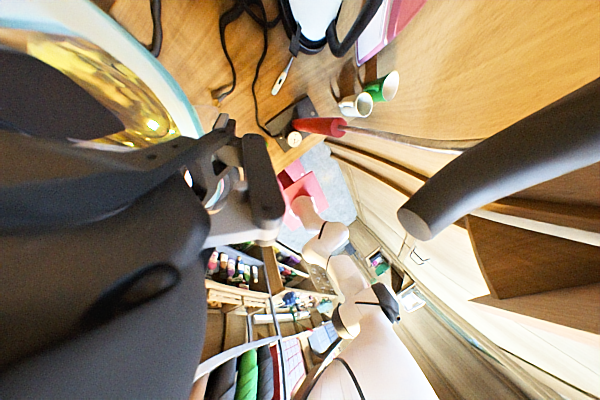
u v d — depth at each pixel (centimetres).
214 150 5.4
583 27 21.8
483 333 95.6
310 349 144.5
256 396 60.1
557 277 29.6
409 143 10.0
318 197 86.2
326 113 41.0
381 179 89.7
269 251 163.4
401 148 55.9
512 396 125.4
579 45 22.4
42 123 5.1
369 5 18.0
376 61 34.5
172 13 20.9
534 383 87.8
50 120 5.2
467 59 27.2
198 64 23.7
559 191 30.2
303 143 45.1
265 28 23.4
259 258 165.1
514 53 24.7
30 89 5.1
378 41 26.8
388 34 25.2
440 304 111.3
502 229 35.6
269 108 34.7
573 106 5.2
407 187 69.9
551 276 29.8
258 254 170.8
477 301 31.7
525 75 25.0
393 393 12.9
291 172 145.3
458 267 66.0
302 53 28.1
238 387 56.1
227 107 30.4
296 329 153.0
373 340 16.7
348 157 120.5
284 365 70.3
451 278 77.5
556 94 24.6
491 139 5.9
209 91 26.6
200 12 21.4
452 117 32.3
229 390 51.1
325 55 29.8
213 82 25.9
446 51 28.3
